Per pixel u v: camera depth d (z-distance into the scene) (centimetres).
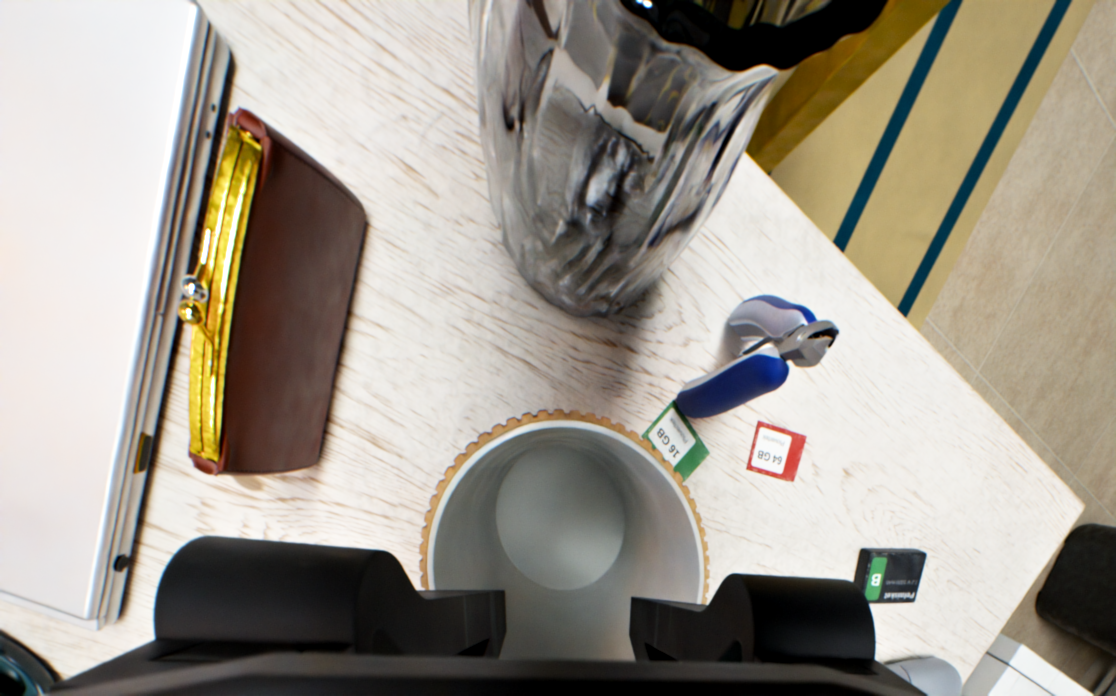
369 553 6.1
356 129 19.7
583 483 26.9
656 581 23.7
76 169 16.8
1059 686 44.7
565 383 25.1
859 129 84.5
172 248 18.8
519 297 23.2
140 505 22.8
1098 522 133.8
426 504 25.7
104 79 16.2
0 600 22.9
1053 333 108.7
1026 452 33.6
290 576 5.7
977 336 104.7
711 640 8.4
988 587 37.6
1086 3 85.3
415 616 7.4
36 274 17.6
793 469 29.7
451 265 22.1
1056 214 98.7
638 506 24.8
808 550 32.4
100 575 21.7
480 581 22.3
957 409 31.1
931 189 90.9
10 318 17.8
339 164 20.0
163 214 17.8
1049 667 43.4
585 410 25.8
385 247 21.4
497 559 25.6
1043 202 97.2
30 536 20.4
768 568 32.2
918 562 33.4
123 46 16.1
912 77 83.4
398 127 20.0
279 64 18.6
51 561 20.9
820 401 28.7
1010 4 82.7
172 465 22.5
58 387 18.9
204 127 18.0
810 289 26.2
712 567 31.2
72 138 16.6
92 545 21.1
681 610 9.8
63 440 19.5
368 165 20.2
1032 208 97.1
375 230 21.1
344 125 19.6
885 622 36.4
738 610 7.4
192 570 5.5
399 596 6.8
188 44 16.4
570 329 24.2
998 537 35.9
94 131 16.6
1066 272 103.9
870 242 91.9
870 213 90.0
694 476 28.6
